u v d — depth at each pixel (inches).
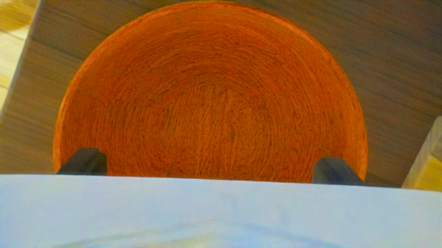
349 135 8.96
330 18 10.29
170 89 10.10
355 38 10.38
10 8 45.55
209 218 2.83
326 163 6.07
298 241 2.59
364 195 3.36
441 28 10.36
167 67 9.80
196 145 10.43
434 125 10.62
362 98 10.61
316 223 2.83
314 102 9.53
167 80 9.97
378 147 10.82
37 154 10.74
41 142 10.69
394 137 10.78
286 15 10.27
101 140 9.65
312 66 9.00
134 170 10.14
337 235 2.69
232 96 10.24
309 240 2.64
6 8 45.54
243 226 2.80
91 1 10.16
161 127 10.34
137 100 9.92
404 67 10.50
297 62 9.23
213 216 2.85
